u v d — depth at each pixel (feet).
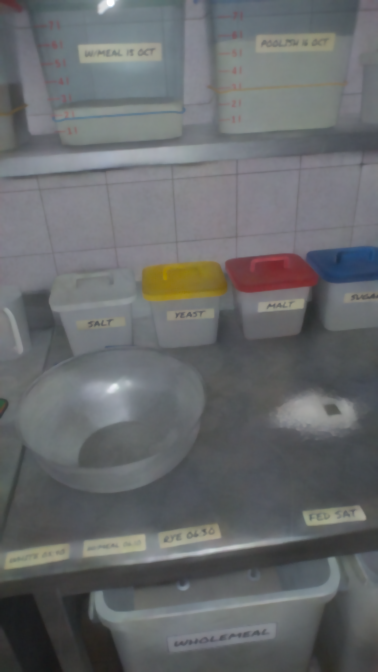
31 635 2.824
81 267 3.763
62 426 2.643
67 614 2.359
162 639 2.609
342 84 2.595
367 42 3.176
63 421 2.666
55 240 3.624
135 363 2.835
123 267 3.806
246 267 3.496
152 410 2.787
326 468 2.412
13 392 3.117
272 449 2.548
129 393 2.856
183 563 2.055
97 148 2.565
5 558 2.061
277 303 3.338
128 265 3.802
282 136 2.600
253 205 3.668
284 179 3.591
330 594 2.491
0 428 2.811
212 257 3.854
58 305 3.091
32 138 3.069
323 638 3.589
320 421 2.718
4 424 2.840
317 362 3.239
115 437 2.683
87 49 2.366
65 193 3.451
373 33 3.153
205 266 3.554
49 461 2.021
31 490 2.386
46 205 3.480
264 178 3.569
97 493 2.348
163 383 2.806
